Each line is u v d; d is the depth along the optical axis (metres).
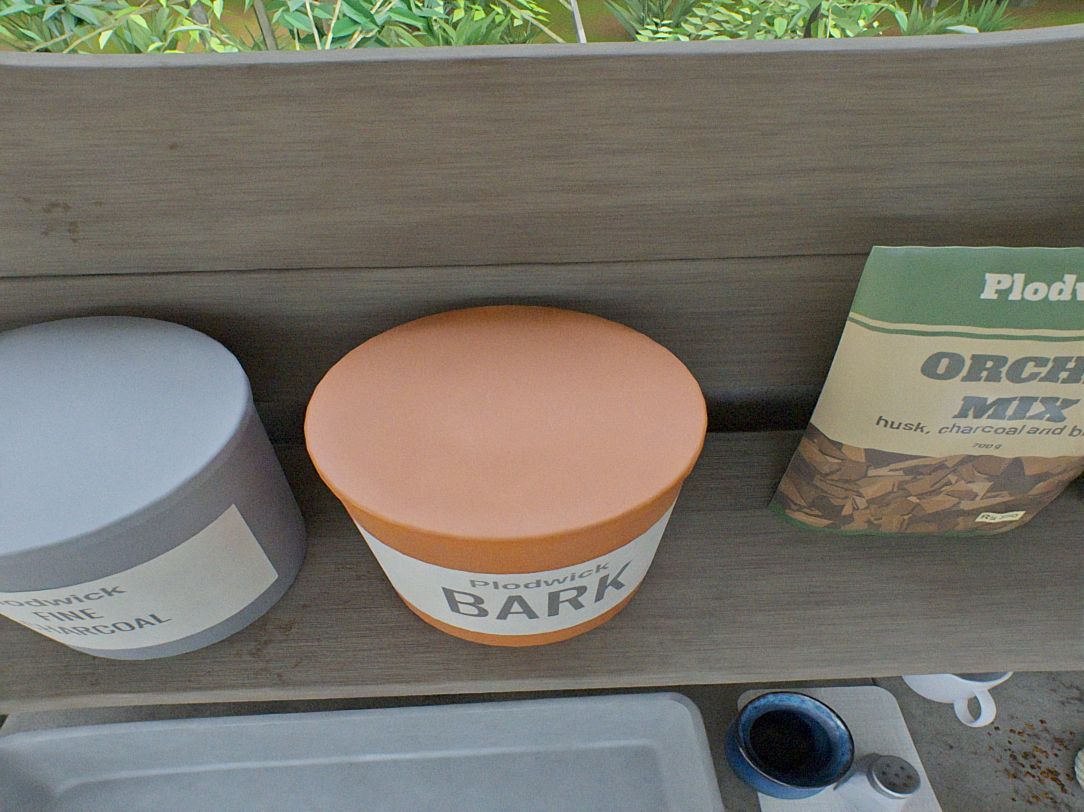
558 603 0.379
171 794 0.790
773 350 0.486
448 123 0.346
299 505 0.512
